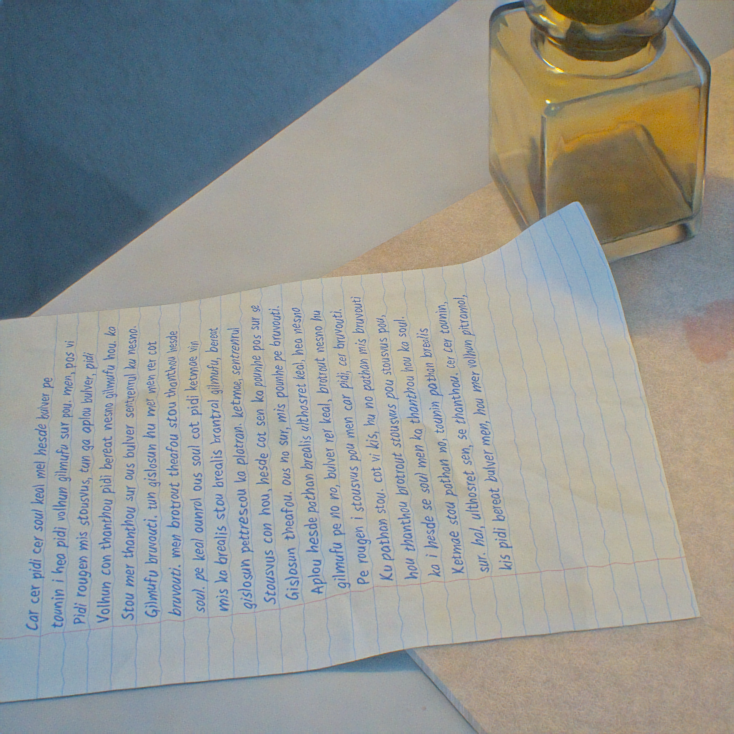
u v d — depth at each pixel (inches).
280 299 27.01
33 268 61.19
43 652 23.04
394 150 29.61
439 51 31.38
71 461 25.21
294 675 22.69
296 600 23.39
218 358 26.19
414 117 30.17
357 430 25.17
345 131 29.99
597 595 23.10
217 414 25.46
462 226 28.01
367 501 24.29
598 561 23.47
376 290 27.07
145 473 24.99
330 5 47.29
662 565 23.39
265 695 22.51
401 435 25.08
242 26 49.89
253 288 27.50
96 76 55.17
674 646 22.56
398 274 27.29
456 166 29.27
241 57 50.38
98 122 55.95
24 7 56.37
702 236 27.65
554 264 26.70
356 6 46.67
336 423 25.28
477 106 30.31
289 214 28.63
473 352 26.11
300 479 24.59
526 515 24.01
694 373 25.71
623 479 24.39
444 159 29.40
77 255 59.37
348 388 25.66
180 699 22.51
